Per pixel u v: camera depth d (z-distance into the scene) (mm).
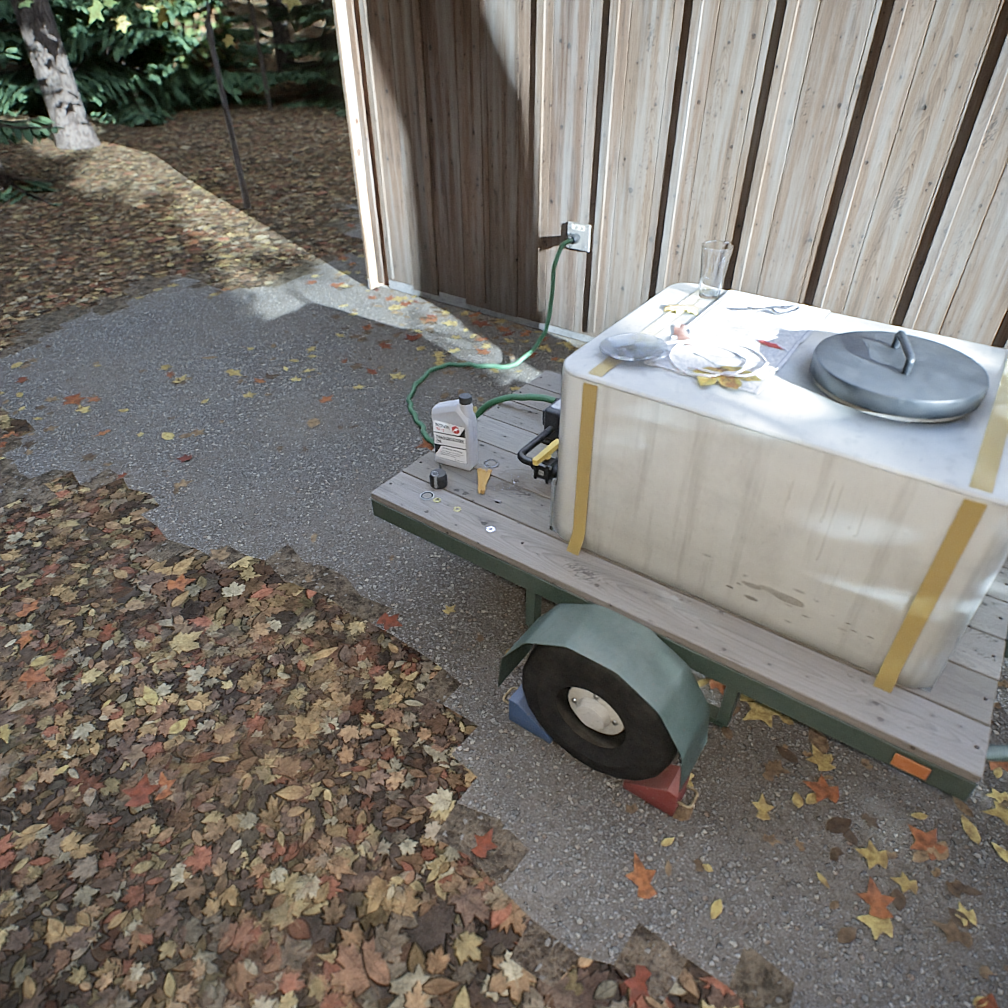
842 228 3121
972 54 2598
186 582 2587
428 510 2115
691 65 3146
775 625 1704
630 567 1895
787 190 3187
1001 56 2543
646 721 1693
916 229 2974
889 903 1679
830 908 1673
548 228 4006
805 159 3084
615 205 3702
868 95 2840
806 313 1945
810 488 1466
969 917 1655
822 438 1433
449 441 2243
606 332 1863
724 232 3444
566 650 1760
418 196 4435
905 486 1348
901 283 3108
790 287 3393
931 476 1323
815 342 1803
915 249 3013
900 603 1478
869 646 1577
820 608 1603
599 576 1878
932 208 2905
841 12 2758
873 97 2821
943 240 2925
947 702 1548
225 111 6245
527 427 2497
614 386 1629
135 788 1932
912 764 1479
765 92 3045
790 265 3342
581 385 1682
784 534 1560
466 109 3930
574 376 1684
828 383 1561
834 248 3180
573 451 1804
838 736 1567
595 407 1687
